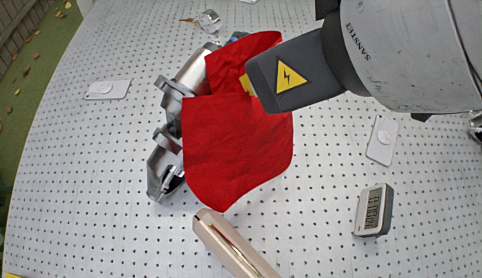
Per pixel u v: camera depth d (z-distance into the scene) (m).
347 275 0.481
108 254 0.489
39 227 0.501
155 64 0.705
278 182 0.562
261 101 0.162
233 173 0.471
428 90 0.084
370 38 0.090
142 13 0.828
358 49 0.098
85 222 0.515
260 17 0.800
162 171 0.459
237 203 0.542
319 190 0.556
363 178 0.568
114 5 0.873
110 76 0.691
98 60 0.725
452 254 0.488
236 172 0.472
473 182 0.565
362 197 0.531
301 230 0.521
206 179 0.450
